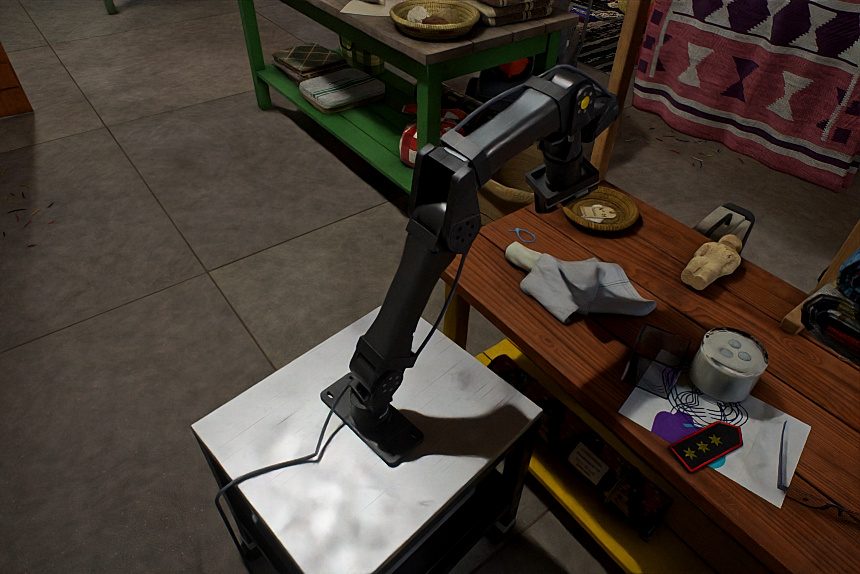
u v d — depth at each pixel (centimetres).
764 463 85.8
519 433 92.9
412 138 199.7
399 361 84.3
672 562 114.5
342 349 105.0
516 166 188.8
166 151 252.3
